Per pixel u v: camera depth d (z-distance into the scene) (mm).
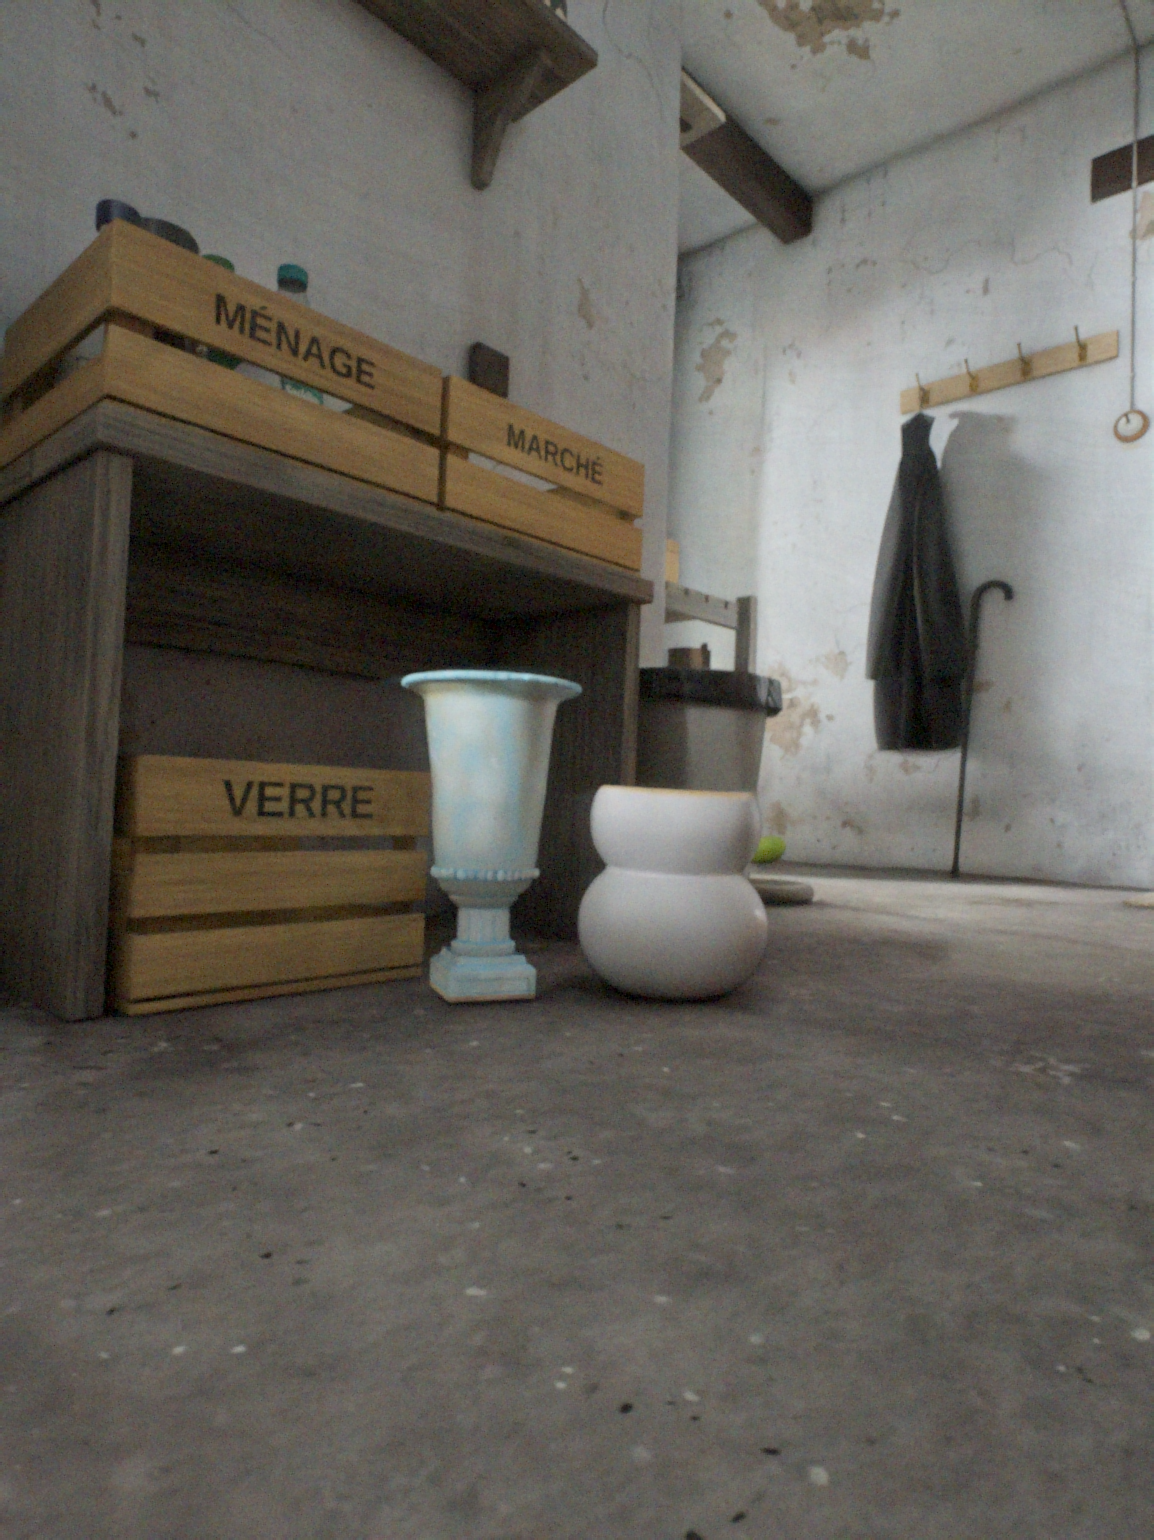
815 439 3228
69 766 707
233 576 1047
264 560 1022
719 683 1249
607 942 820
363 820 860
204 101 1054
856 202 3171
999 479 2795
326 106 1169
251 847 1049
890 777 2979
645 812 814
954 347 2912
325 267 1170
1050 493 2695
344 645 1153
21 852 772
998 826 2748
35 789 757
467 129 1339
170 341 782
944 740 2764
